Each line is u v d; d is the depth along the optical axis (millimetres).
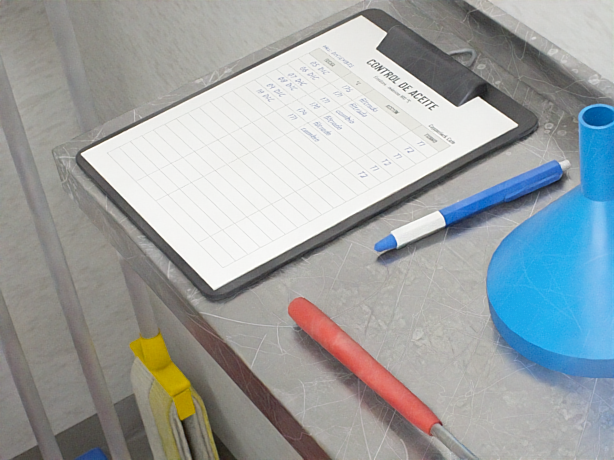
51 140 2251
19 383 2062
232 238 1058
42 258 2344
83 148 1158
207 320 1012
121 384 2547
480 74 1161
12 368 2045
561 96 1108
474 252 1021
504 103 1125
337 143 1117
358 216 1057
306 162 1106
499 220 1040
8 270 2322
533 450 892
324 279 1023
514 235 982
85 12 2063
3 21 2118
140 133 1159
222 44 1680
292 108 1155
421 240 1037
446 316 982
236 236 1058
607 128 886
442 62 1151
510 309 947
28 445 2507
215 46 1701
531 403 919
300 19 1474
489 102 1128
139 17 1879
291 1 1473
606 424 898
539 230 948
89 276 2406
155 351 2151
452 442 882
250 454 2350
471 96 1128
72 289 2030
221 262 1041
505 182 1050
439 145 1098
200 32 1722
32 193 1925
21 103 2195
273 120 1147
